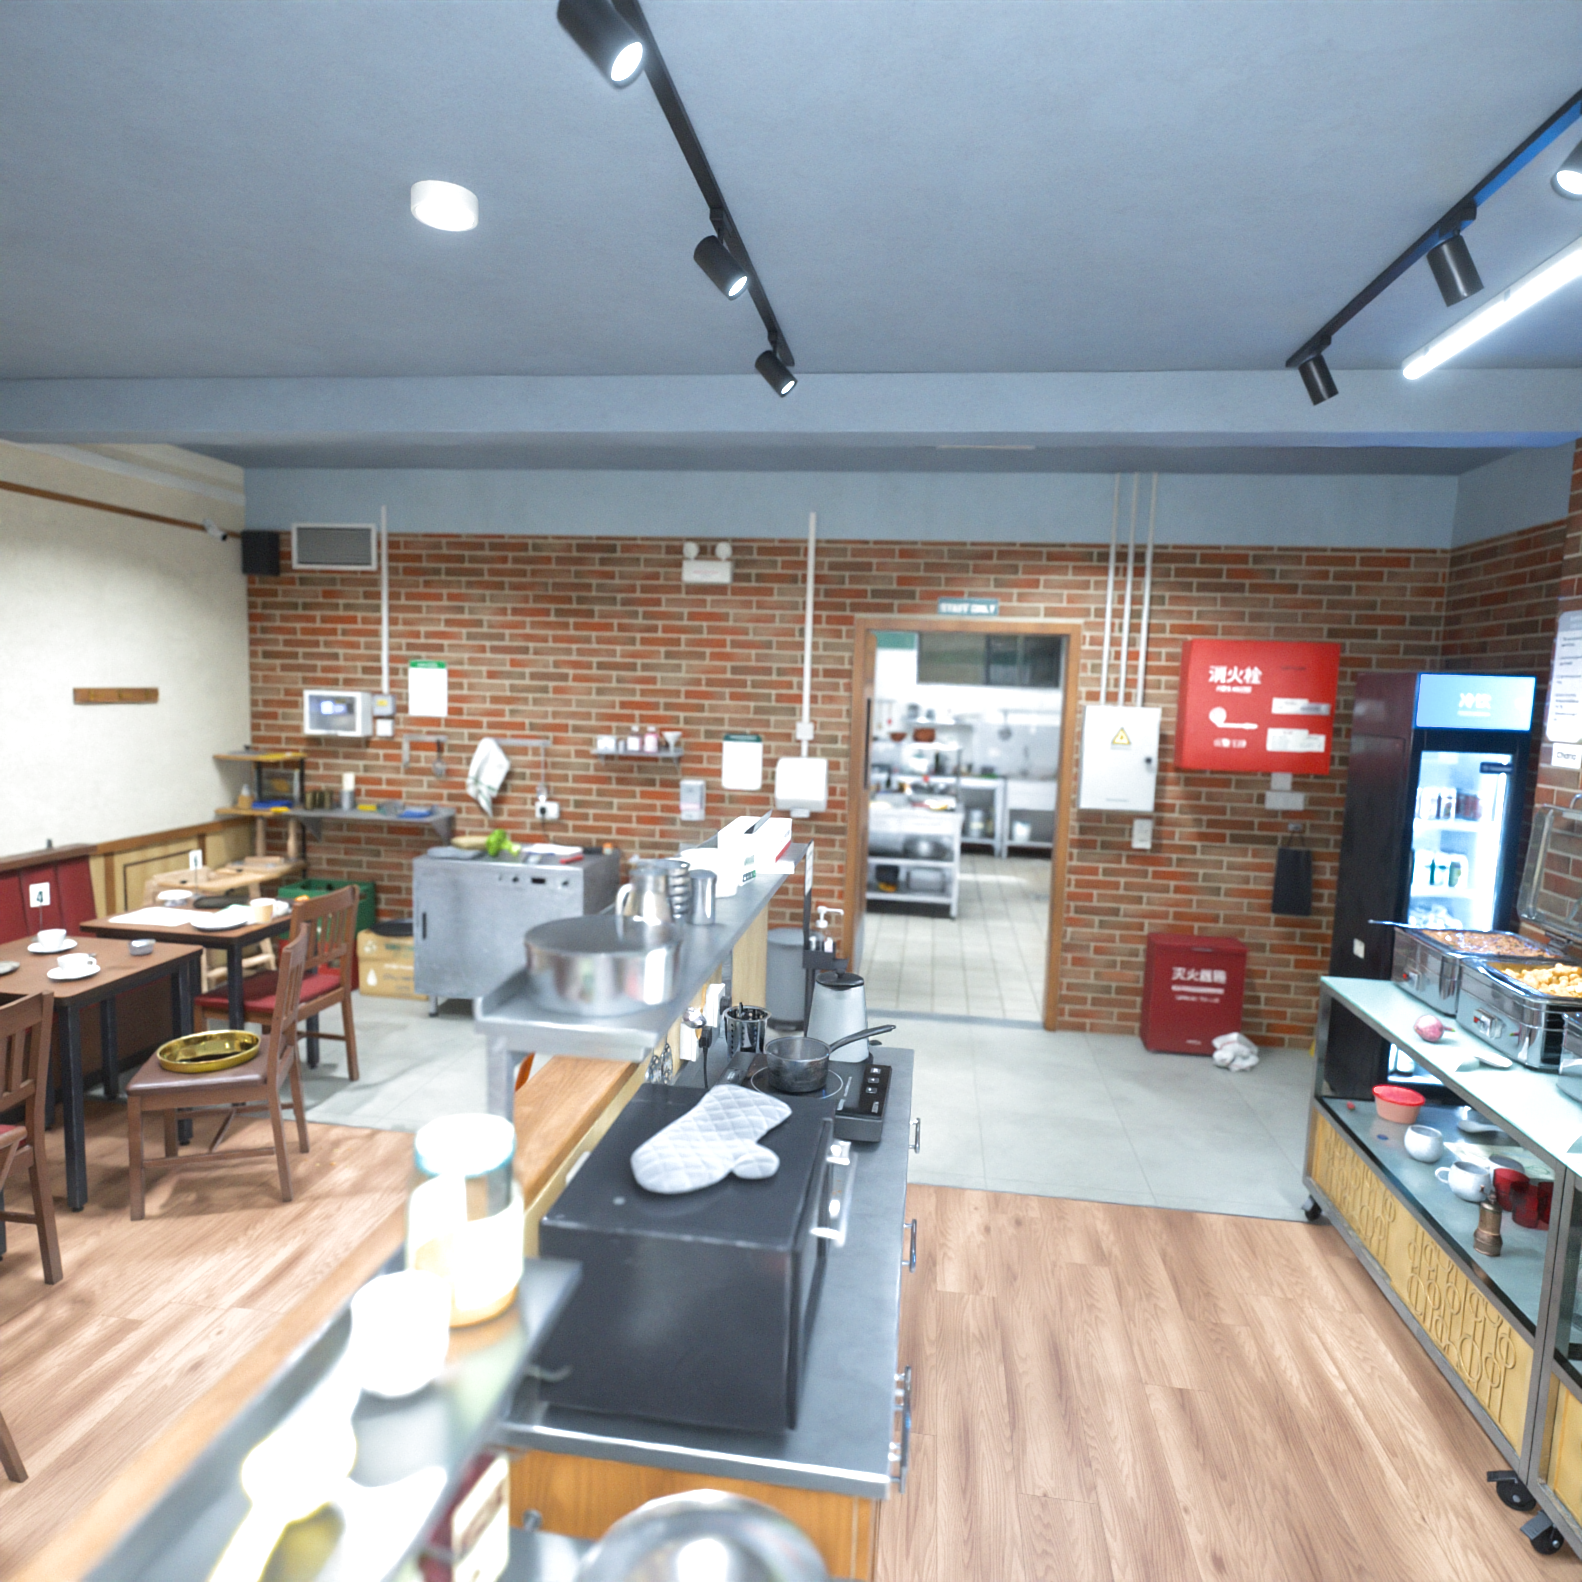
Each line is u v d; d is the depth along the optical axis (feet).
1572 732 10.685
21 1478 7.193
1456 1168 9.184
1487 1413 7.770
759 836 7.370
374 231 8.216
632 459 16.554
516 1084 13.497
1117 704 16.744
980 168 6.888
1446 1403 8.508
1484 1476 7.718
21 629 14.141
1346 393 10.827
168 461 16.645
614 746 17.763
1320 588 16.117
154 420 12.773
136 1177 10.537
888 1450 4.004
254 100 6.361
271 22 5.580
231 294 9.736
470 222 7.685
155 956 11.747
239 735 18.692
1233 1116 14.168
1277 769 15.869
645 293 9.347
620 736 18.002
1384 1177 9.605
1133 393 11.124
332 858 19.025
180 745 17.238
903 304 9.399
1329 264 8.218
